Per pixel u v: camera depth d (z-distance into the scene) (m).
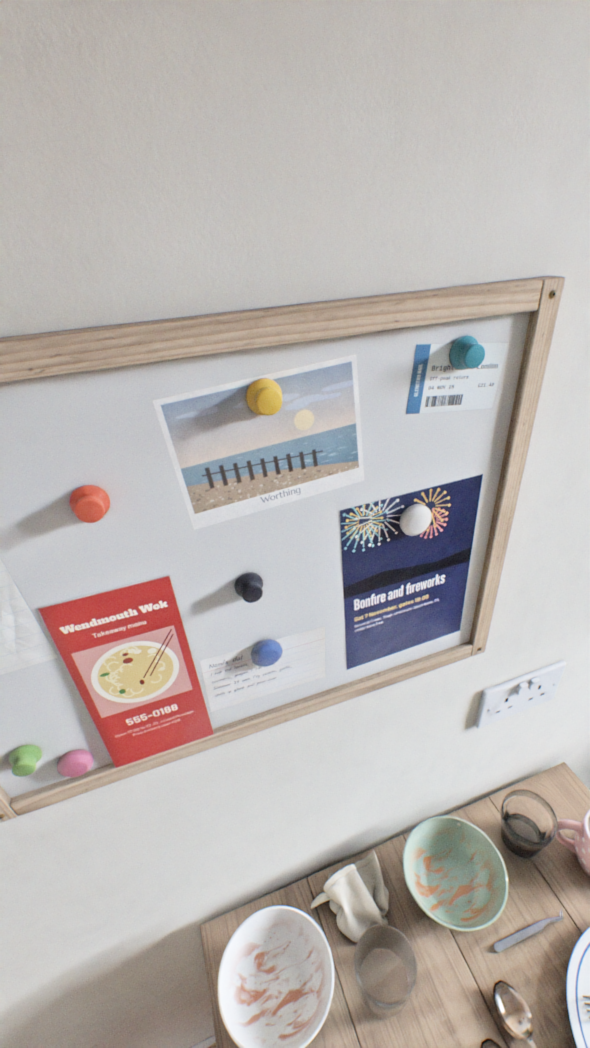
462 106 0.300
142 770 0.489
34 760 0.427
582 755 0.961
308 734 0.592
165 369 0.308
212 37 0.245
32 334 0.278
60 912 0.603
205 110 0.259
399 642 0.541
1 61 0.224
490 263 0.360
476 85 0.297
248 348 0.312
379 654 0.540
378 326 0.335
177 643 0.425
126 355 0.289
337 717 0.595
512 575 0.570
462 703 0.685
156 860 0.618
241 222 0.291
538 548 0.561
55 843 0.530
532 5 0.286
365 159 0.297
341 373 0.351
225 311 0.313
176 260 0.289
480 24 0.282
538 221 0.356
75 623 0.379
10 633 0.366
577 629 0.691
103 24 0.230
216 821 0.620
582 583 0.633
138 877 0.624
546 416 0.458
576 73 0.313
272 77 0.261
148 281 0.290
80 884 0.587
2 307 0.272
